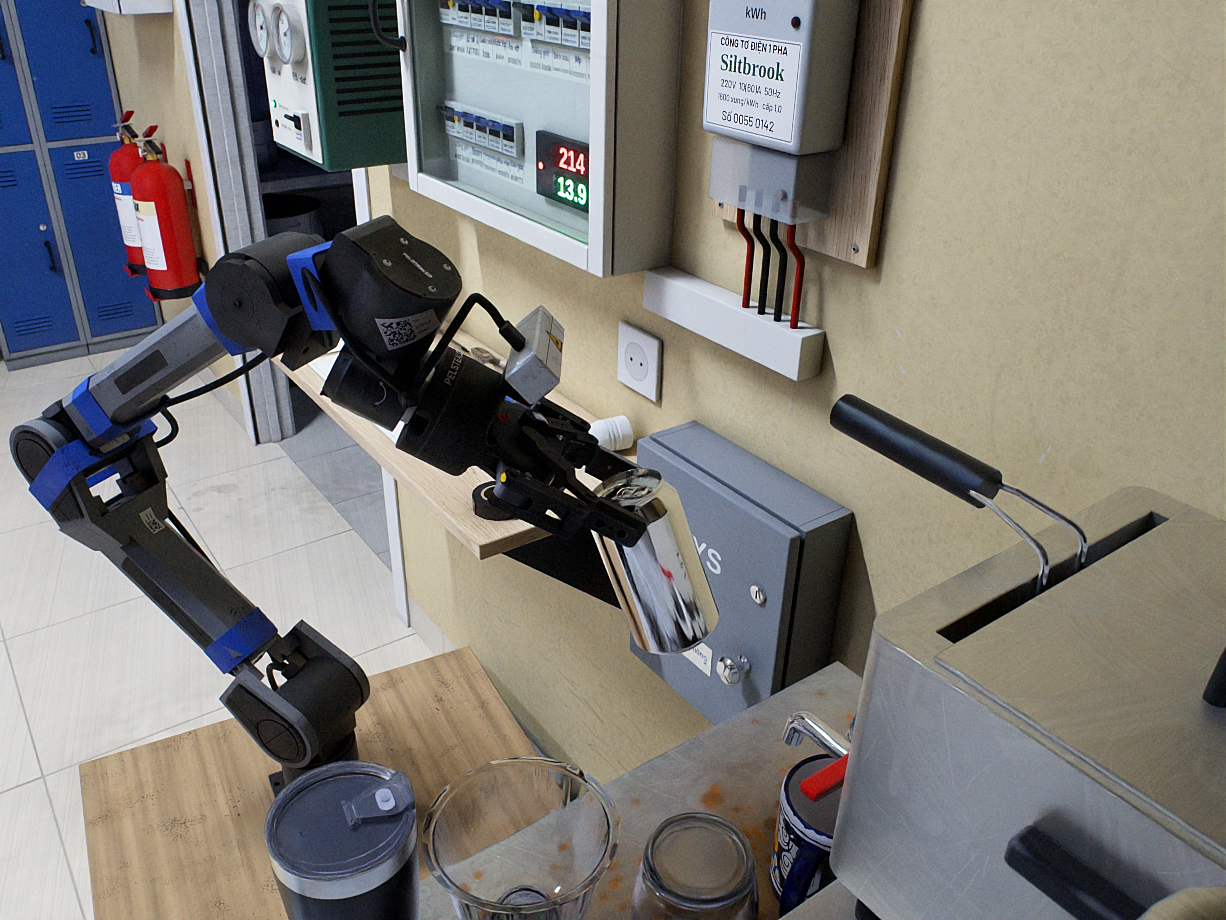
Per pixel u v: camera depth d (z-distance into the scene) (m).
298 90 1.482
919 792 0.483
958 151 0.833
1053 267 0.791
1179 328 0.722
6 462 3.012
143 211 2.854
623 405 1.355
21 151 3.347
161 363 0.684
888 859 0.515
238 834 0.863
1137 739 0.413
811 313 1.022
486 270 1.573
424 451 0.636
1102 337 0.773
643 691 1.521
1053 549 0.545
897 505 0.996
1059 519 0.538
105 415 0.732
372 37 1.442
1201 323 0.708
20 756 1.968
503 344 1.593
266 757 0.943
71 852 1.770
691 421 1.228
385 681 1.041
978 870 0.464
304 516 2.779
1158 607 0.495
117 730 2.039
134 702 2.113
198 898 0.805
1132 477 0.783
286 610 2.405
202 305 0.641
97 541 0.799
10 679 2.166
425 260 0.601
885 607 1.048
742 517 1.058
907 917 0.515
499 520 1.168
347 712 0.829
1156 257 0.722
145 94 3.133
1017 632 0.475
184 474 2.971
